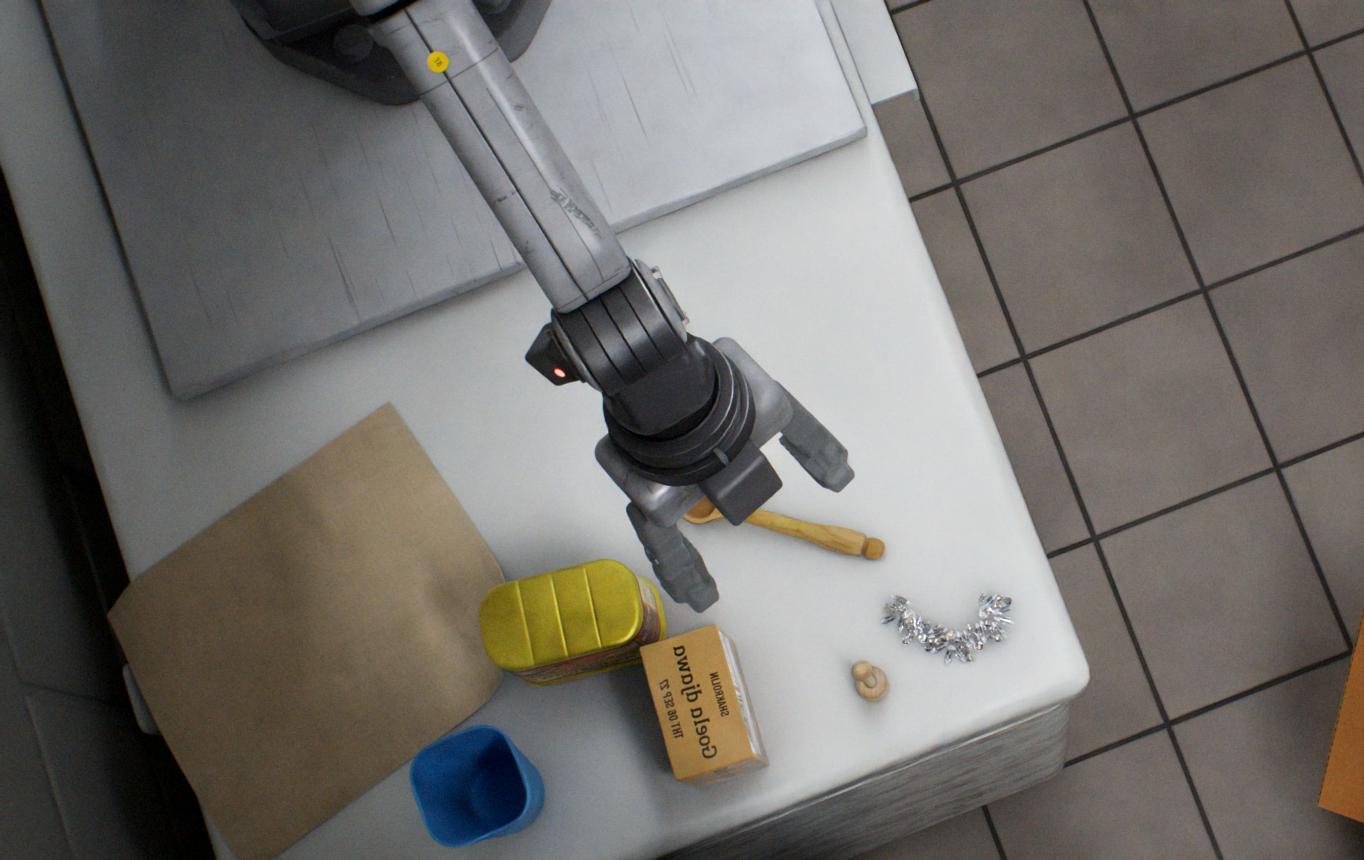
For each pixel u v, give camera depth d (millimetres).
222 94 1566
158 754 1774
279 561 1522
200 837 1797
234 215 1549
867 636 1512
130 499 1531
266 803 1492
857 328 1552
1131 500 2402
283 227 1547
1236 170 2470
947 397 1543
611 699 1505
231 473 1535
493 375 1547
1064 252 2454
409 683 1506
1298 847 2334
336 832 1489
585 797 1493
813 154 1568
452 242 1545
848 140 1569
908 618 1502
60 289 1559
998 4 2507
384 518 1527
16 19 1596
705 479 1108
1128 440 2414
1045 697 1508
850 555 1514
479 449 1537
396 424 1539
